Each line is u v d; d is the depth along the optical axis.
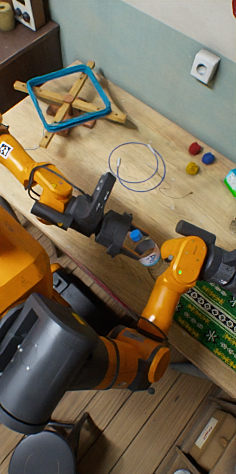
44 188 0.642
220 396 1.492
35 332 0.370
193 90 1.056
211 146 1.190
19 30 1.249
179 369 1.417
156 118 1.243
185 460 1.295
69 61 1.408
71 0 1.131
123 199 1.094
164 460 1.468
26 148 1.167
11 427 0.345
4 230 0.438
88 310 1.542
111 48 1.171
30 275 0.418
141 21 0.994
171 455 1.477
